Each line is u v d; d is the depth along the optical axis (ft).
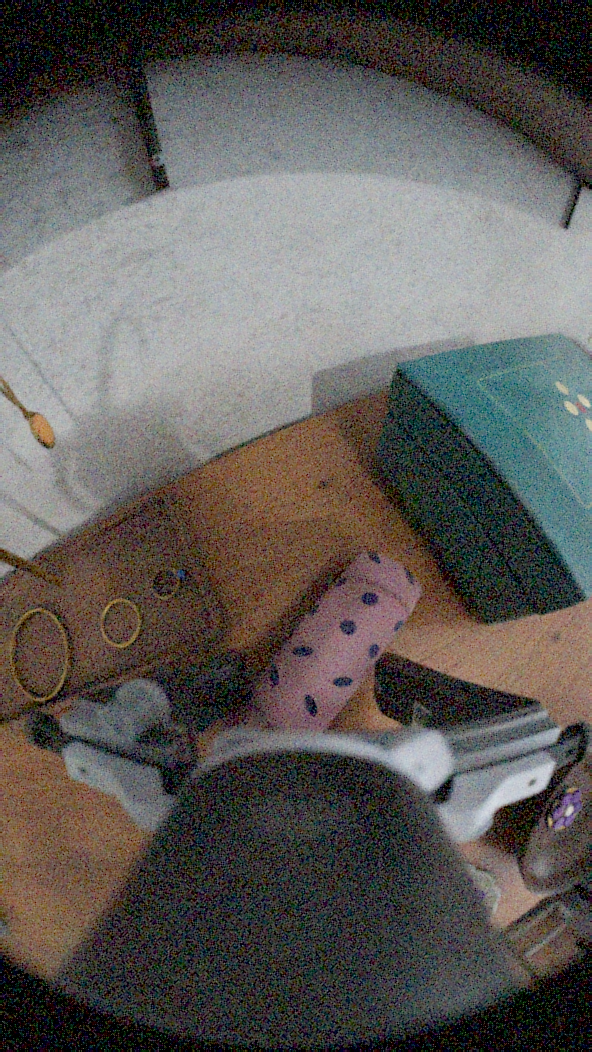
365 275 0.508
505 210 0.383
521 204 0.360
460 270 0.557
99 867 0.308
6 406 0.366
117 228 0.251
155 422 0.608
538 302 0.766
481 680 0.485
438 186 0.325
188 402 0.611
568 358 0.464
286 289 0.479
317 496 0.675
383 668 0.409
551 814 0.296
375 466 0.702
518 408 0.382
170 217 0.275
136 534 0.631
